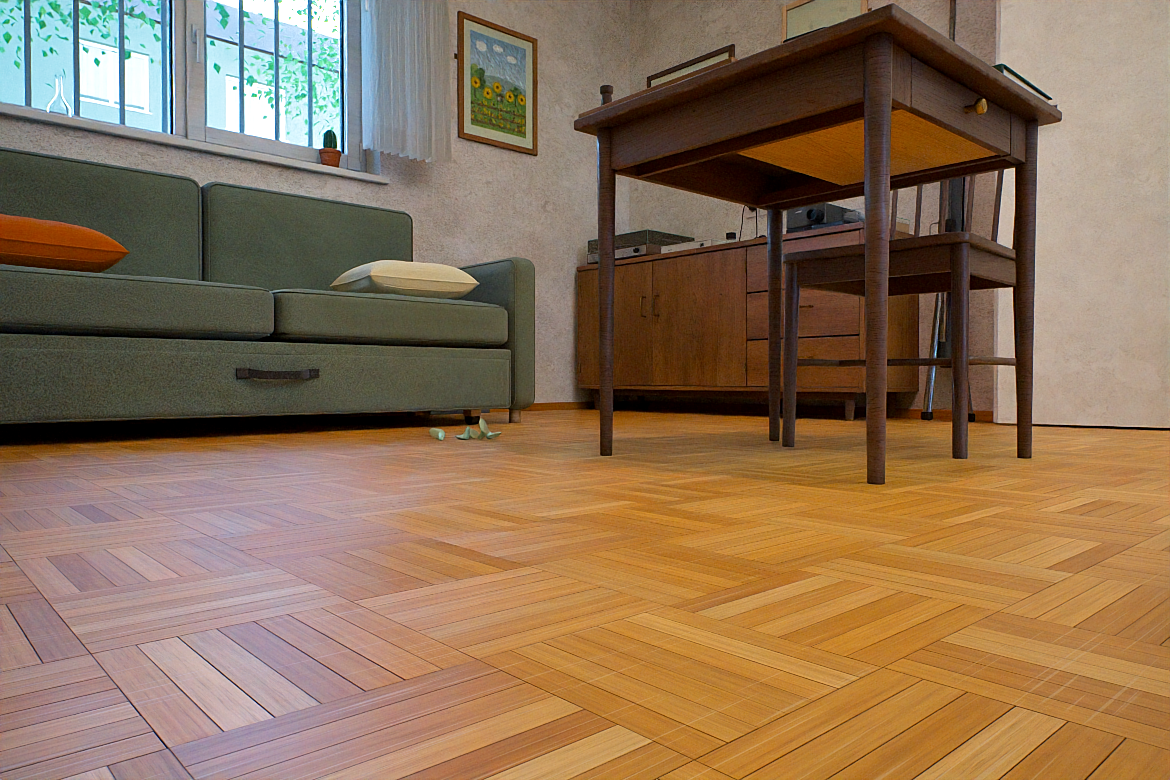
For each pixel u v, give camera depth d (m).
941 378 3.164
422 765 0.330
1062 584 0.622
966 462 1.530
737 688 0.411
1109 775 0.323
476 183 3.768
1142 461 1.555
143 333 2.041
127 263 2.567
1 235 1.953
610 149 1.639
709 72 1.390
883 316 1.201
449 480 1.252
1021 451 1.612
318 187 3.252
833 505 1.006
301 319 2.290
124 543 0.775
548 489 1.150
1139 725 0.370
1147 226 2.517
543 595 0.587
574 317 4.186
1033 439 2.117
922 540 0.789
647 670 0.436
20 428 2.569
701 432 2.381
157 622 0.523
